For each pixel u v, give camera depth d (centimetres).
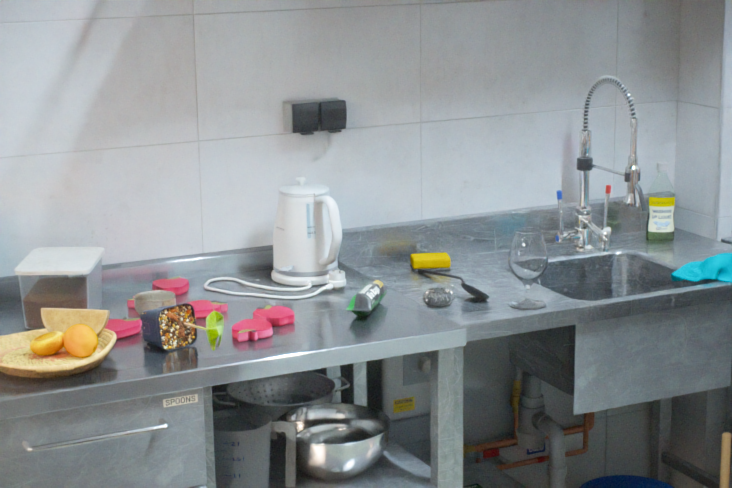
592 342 334.9
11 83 322.9
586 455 415.3
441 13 365.6
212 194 349.1
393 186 370.0
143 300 316.5
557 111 386.7
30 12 321.5
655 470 420.1
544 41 380.4
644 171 403.2
